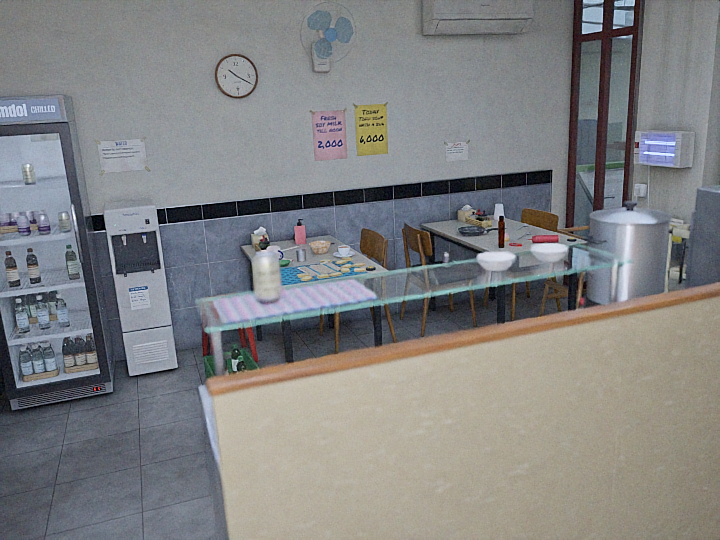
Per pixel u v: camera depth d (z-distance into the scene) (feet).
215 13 13.842
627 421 5.970
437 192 16.727
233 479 4.676
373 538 5.253
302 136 15.148
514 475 5.634
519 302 17.512
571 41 17.095
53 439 11.391
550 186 17.928
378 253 14.761
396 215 16.469
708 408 6.327
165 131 14.052
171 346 13.906
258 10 14.136
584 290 16.285
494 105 16.740
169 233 14.574
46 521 9.102
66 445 11.162
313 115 15.117
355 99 15.388
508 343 5.266
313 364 4.720
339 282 5.461
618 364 5.757
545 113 17.340
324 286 5.366
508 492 5.657
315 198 15.597
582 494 5.990
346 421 4.897
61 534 8.804
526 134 17.287
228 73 14.157
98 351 12.584
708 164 13.115
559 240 14.132
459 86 16.262
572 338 5.495
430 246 14.814
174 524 8.896
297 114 14.983
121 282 13.218
